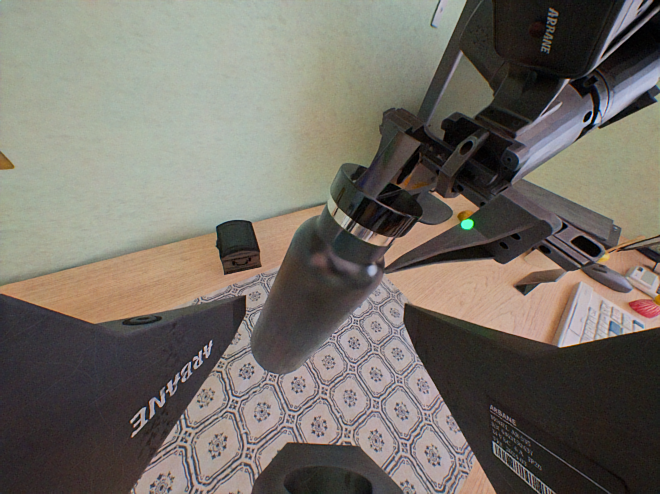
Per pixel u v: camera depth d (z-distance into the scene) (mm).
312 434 245
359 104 483
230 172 416
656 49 113
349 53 395
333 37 362
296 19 317
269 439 236
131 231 384
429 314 79
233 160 404
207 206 437
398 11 394
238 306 93
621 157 772
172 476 205
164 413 58
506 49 103
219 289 354
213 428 234
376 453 243
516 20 88
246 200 481
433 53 506
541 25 81
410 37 444
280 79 358
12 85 220
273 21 304
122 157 309
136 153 315
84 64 237
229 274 379
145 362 51
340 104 455
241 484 209
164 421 58
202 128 341
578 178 870
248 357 290
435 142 148
